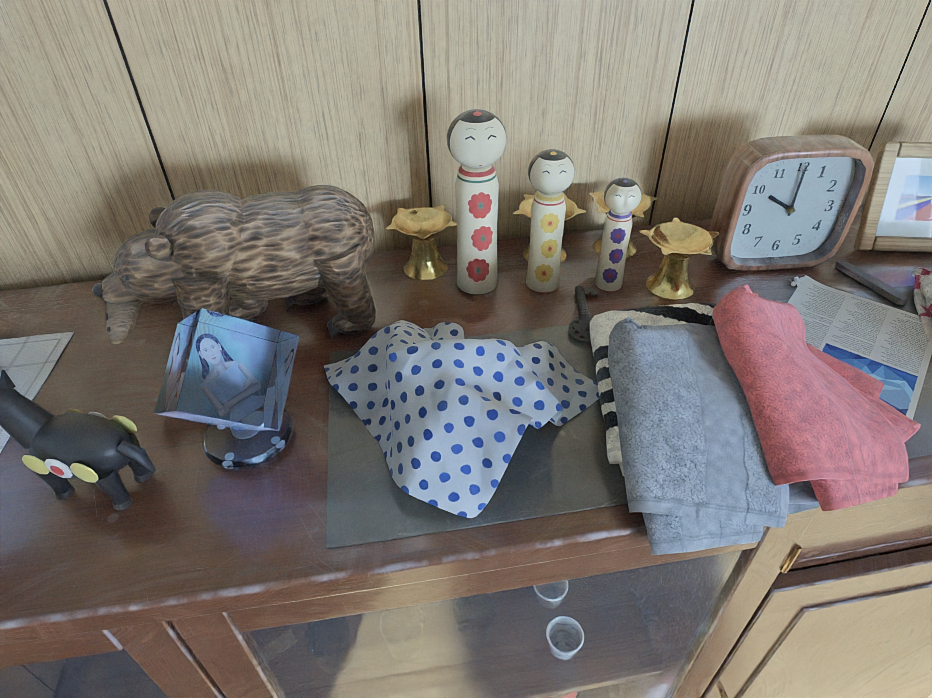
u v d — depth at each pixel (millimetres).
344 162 736
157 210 574
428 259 739
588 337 637
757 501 456
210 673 522
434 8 644
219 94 664
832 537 592
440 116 719
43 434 458
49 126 656
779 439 458
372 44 657
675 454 461
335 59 660
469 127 590
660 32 697
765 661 726
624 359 509
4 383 455
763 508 456
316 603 474
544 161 618
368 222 619
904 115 817
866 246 768
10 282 765
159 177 711
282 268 579
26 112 643
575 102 734
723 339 515
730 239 710
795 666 753
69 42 608
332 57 659
